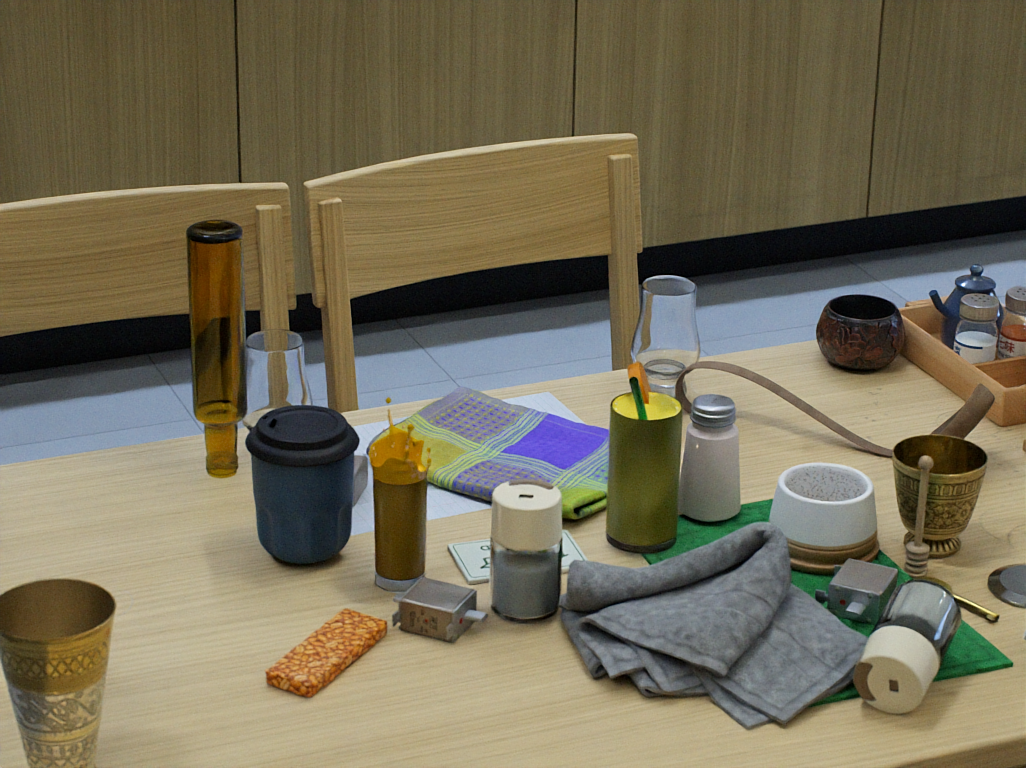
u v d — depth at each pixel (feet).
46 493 7.761
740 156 15.359
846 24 15.293
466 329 15.056
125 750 6.472
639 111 14.978
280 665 6.771
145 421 13.834
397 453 7.213
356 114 14.296
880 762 6.481
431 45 14.312
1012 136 16.067
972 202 16.143
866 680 6.674
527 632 7.047
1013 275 15.982
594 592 6.956
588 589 6.956
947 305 8.778
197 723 6.593
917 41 15.531
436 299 15.231
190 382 14.306
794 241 16.051
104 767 6.399
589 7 14.598
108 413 13.918
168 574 7.312
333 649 6.852
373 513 7.676
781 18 15.107
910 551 7.341
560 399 8.444
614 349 10.281
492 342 14.888
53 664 6.050
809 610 6.982
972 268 8.734
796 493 7.525
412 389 14.271
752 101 15.246
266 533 7.320
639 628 6.831
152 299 9.502
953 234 16.500
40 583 6.268
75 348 14.463
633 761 6.466
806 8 15.146
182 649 6.932
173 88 13.827
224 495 7.770
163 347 14.669
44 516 7.624
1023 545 7.563
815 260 16.156
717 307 15.427
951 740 6.581
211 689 6.746
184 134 13.951
